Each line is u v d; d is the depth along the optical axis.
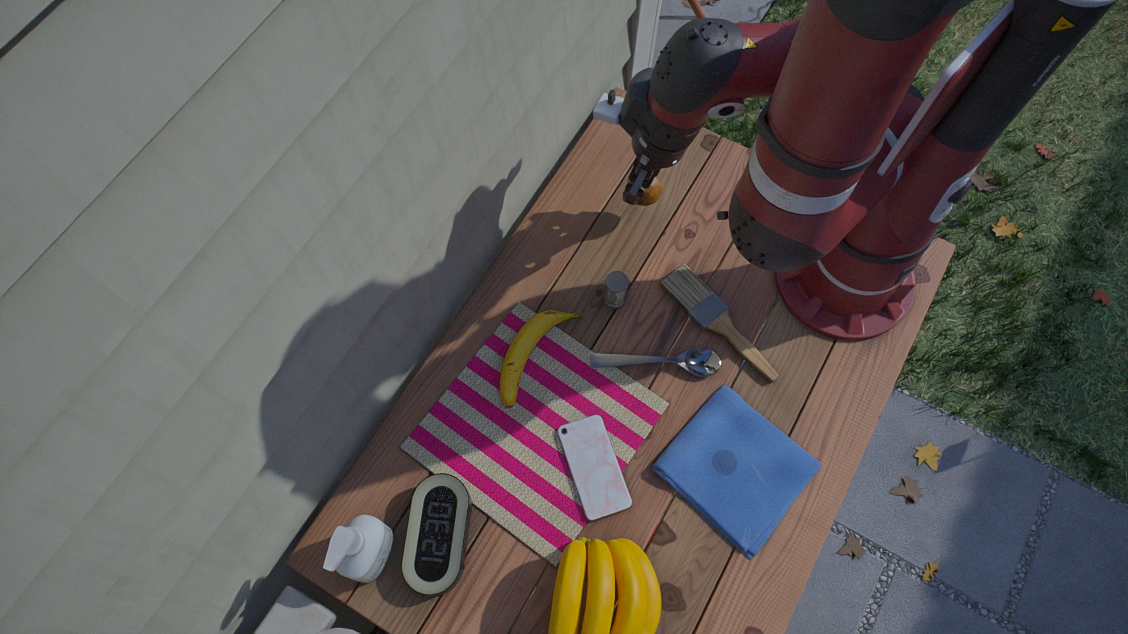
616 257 1.242
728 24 0.906
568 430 1.123
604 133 1.334
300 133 0.653
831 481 1.104
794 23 0.929
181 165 0.561
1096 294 2.152
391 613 1.039
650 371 1.168
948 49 2.476
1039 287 2.168
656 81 0.952
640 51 1.425
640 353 1.179
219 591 0.972
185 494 0.789
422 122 0.849
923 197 0.935
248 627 1.103
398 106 0.777
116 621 0.781
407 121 0.824
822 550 1.895
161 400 0.664
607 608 0.960
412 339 1.134
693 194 1.287
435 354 1.180
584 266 1.236
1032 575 1.872
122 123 0.491
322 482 1.082
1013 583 1.867
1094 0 0.656
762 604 1.042
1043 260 2.200
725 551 1.068
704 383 1.161
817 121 0.667
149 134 0.512
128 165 0.523
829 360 1.174
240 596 1.022
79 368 0.560
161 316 0.624
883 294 1.132
